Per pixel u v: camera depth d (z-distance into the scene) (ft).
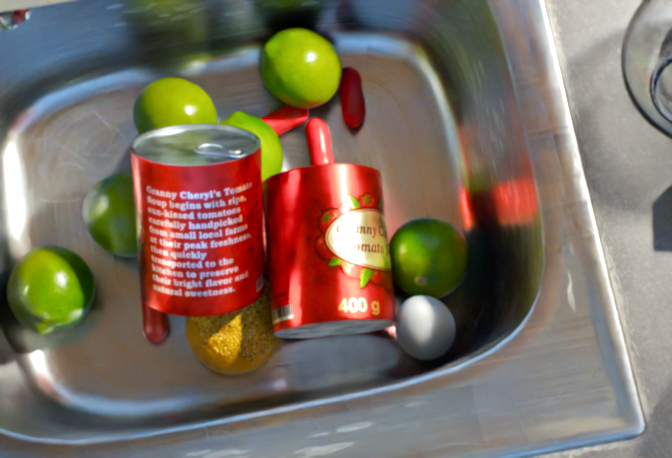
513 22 2.469
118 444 2.288
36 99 2.903
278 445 2.286
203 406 2.771
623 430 2.287
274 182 2.670
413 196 2.900
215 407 2.765
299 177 2.630
